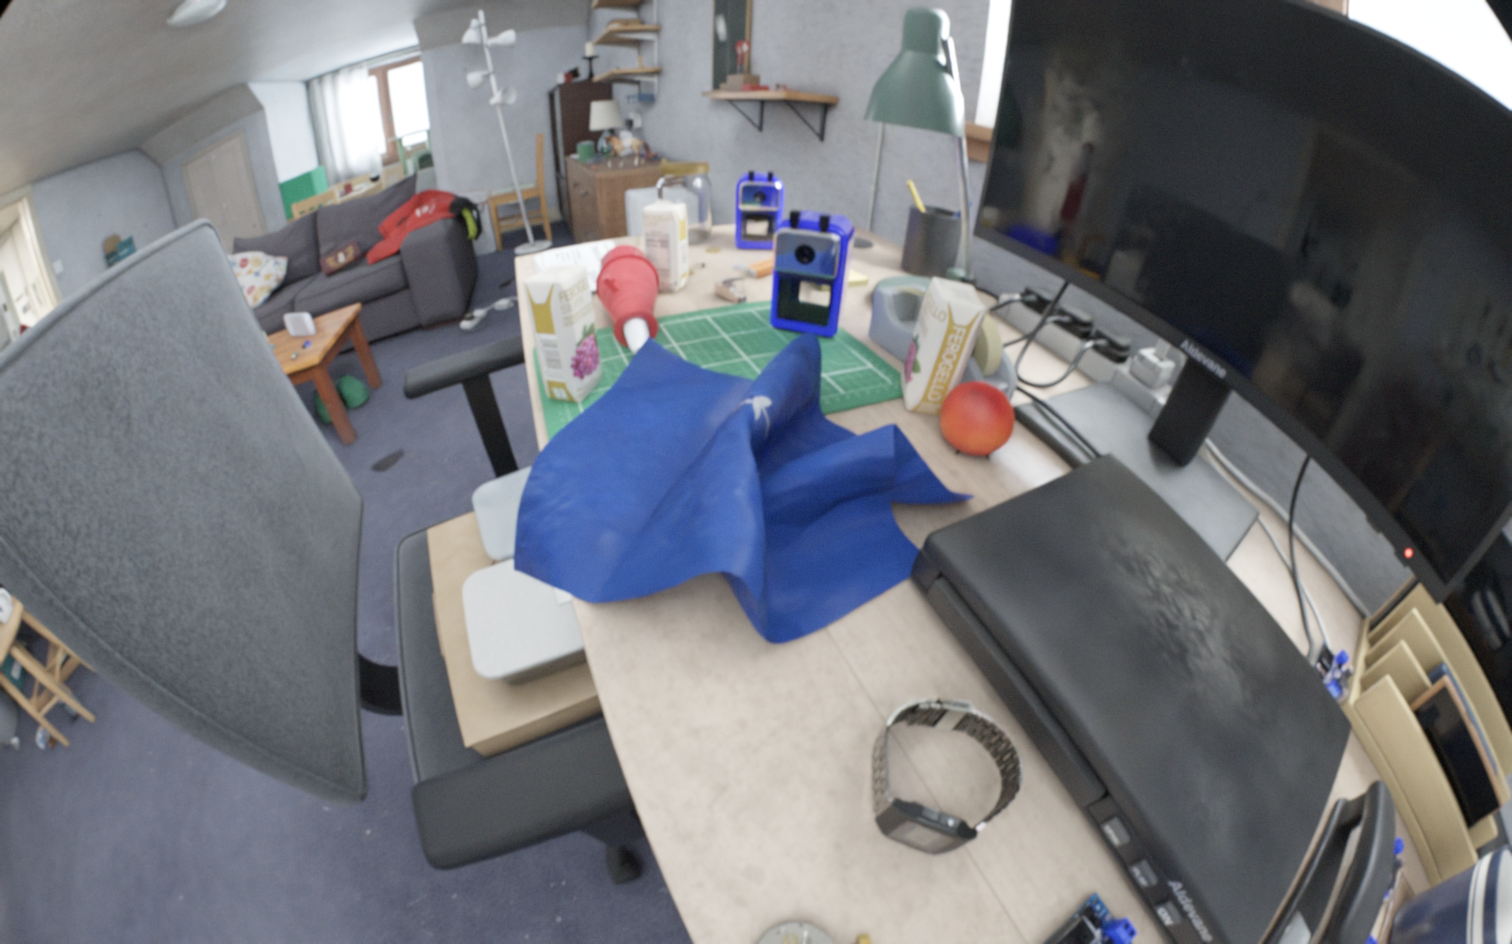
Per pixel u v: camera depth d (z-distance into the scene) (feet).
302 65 5.983
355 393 5.393
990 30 1.629
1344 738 0.388
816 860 0.531
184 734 2.093
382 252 6.231
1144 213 0.863
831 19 2.530
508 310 7.619
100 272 3.566
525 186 10.145
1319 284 0.504
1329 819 0.366
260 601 0.847
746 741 0.655
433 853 0.640
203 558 0.672
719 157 4.948
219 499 0.798
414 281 6.478
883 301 1.429
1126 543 0.755
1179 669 0.562
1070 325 1.533
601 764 0.817
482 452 4.848
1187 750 0.466
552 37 8.779
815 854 0.537
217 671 0.596
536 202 11.958
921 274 2.062
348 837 2.052
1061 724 0.558
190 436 0.713
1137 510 0.820
